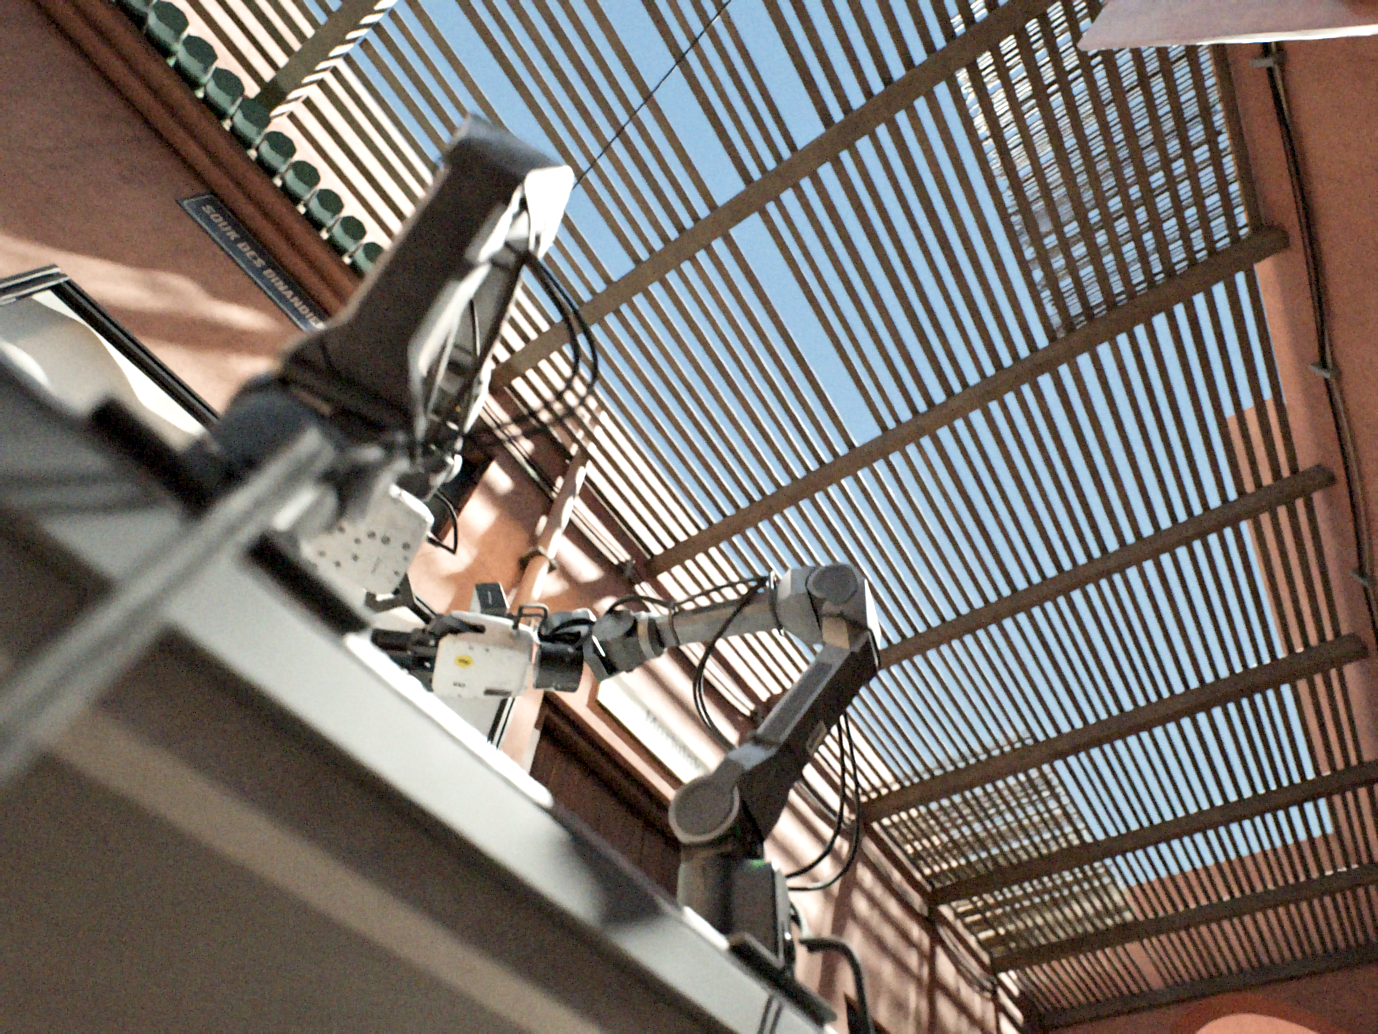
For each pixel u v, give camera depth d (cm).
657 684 317.7
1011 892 537.1
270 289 219.2
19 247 157.7
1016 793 472.6
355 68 253.6
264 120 219.6
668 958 35.9
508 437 40.3
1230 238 274.7
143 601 22.1
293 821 23.9
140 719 21.4
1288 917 542.8
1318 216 242.0
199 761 22.2
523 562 269.4
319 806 24.9
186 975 36.3
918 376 310.6
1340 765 513.2
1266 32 116.0
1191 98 250.9
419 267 42.8
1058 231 275.5
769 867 52.4
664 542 365.8
